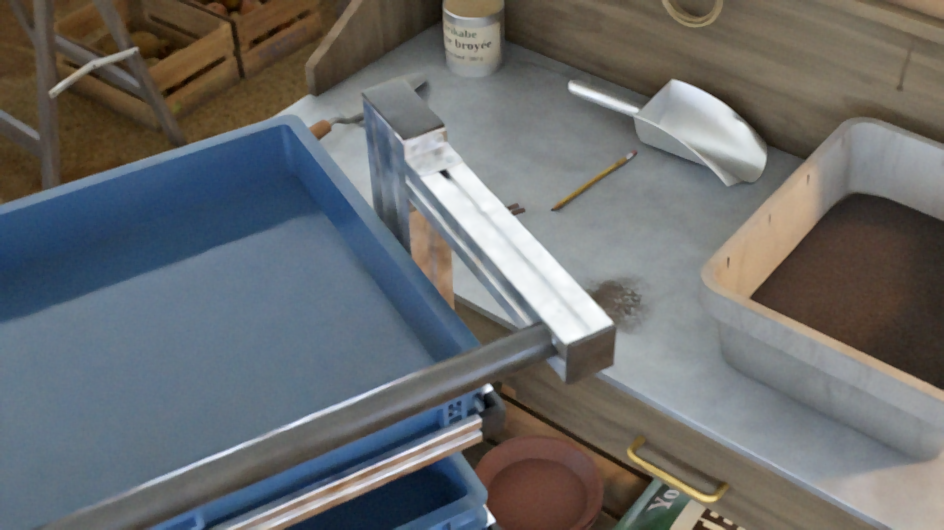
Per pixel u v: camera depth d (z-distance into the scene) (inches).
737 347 50.57
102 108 124.55
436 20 74.74
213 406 38.62
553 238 58.85
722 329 50.50
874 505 46.31
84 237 44.77
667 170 62.95
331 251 44.40
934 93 56.48
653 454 53.39
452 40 68.97
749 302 47.78
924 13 50.48
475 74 69.97
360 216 41.97
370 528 43.64
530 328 33.08
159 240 45.02
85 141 120.03
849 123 57.20
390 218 42.19
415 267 39.88
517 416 79.70
